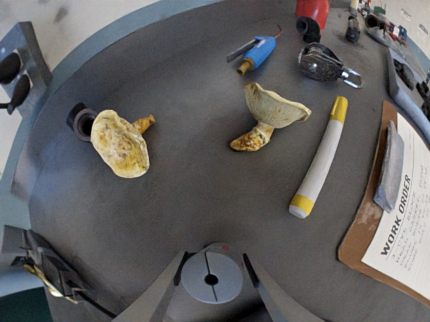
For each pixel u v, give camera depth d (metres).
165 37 0.211
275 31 0.285
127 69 0.197
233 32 0.286
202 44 0.259
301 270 0.070
